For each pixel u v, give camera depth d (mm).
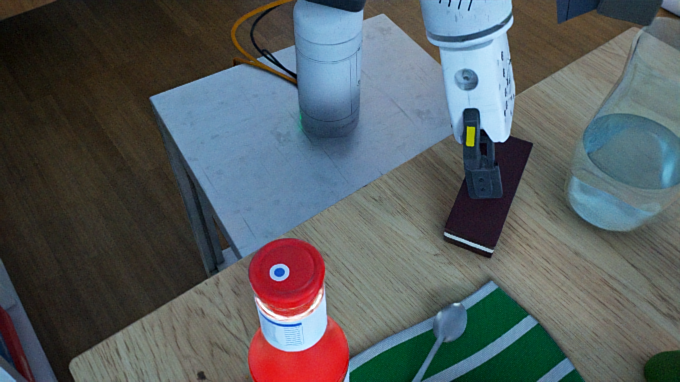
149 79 1923
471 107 516
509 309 564
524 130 721
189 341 546
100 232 1538
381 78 982
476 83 507
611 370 529
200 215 1167
